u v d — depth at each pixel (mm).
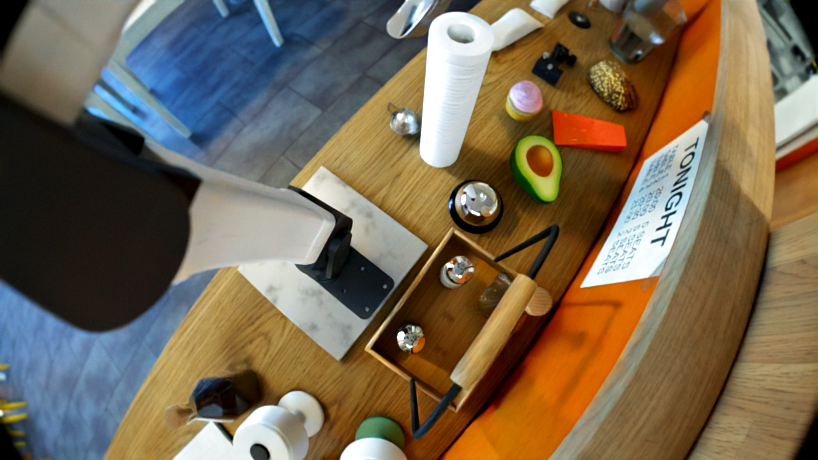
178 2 932
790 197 1083
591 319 340
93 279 72
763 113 261
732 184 235
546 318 454
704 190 239
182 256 114
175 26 1729
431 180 497
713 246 221
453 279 378
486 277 460
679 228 271
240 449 277
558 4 575
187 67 1627
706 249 221
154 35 1724
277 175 1459
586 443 191
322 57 1608
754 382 162
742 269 216
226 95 1566
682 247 233
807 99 879
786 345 143
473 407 426
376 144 510
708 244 222
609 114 529
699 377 197
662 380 198
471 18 270
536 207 489
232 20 1706
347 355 443
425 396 430
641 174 455
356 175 499
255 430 283
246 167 1470
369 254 462
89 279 71
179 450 400
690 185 287
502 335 215
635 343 221
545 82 540
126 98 1599
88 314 74
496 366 439
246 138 1504
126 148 91
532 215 486
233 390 355
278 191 249
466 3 1709
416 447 414
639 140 519
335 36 1643
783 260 191
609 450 188
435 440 416
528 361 418
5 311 1257
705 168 254
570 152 510
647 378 199
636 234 360
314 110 1533
